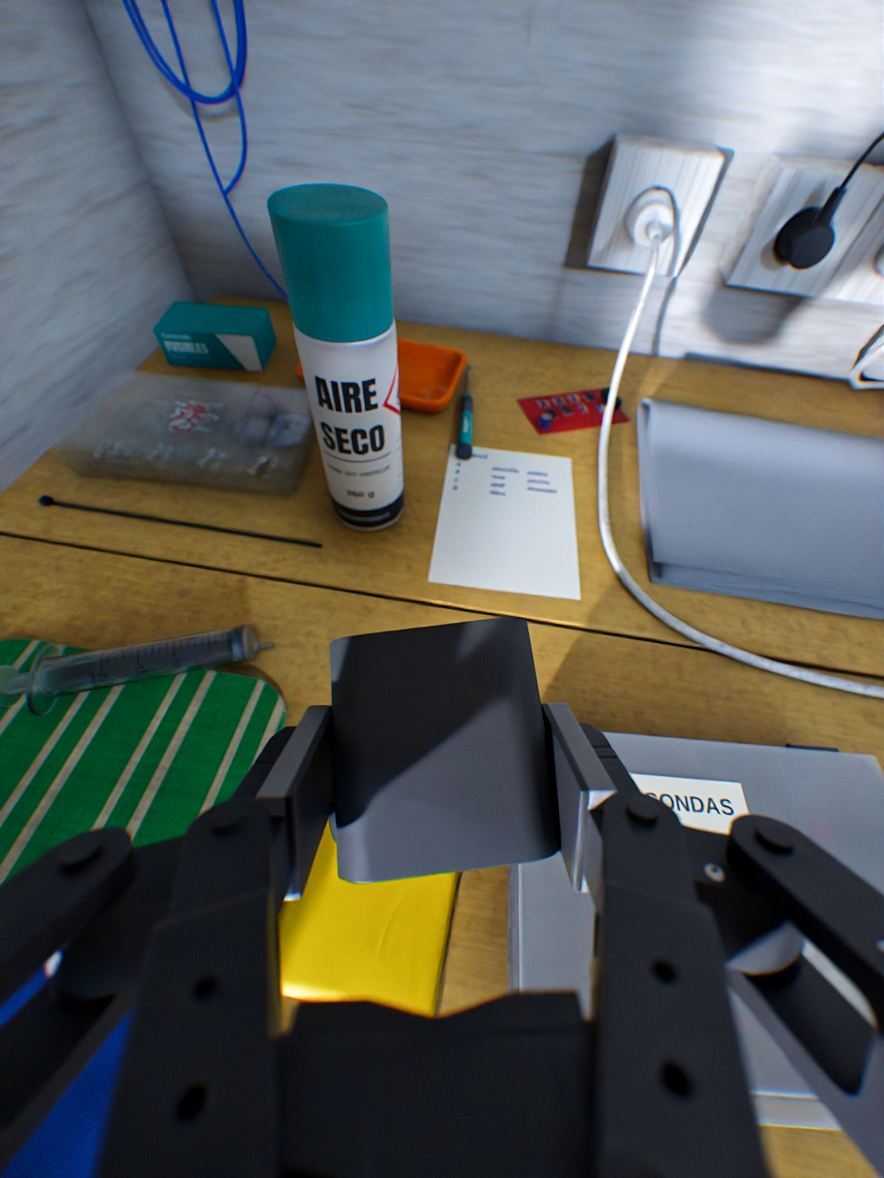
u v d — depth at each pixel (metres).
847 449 0.396
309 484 0.356
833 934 0.056
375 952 0.193
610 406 0.410
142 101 0.405
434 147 0.400
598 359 0.496
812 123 0.355
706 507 0.357
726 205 0.402
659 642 0.298
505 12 0.335
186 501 0.337
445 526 0.339
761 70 0.338
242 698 0.251
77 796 0.218
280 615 0.287
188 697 0.249
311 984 0.186
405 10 0.341
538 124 0.379
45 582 0.289
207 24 0.362
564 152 0.390
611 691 0.271
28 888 0.060
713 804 0.206
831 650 0.298
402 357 0.464
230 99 0.395
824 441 0.398
